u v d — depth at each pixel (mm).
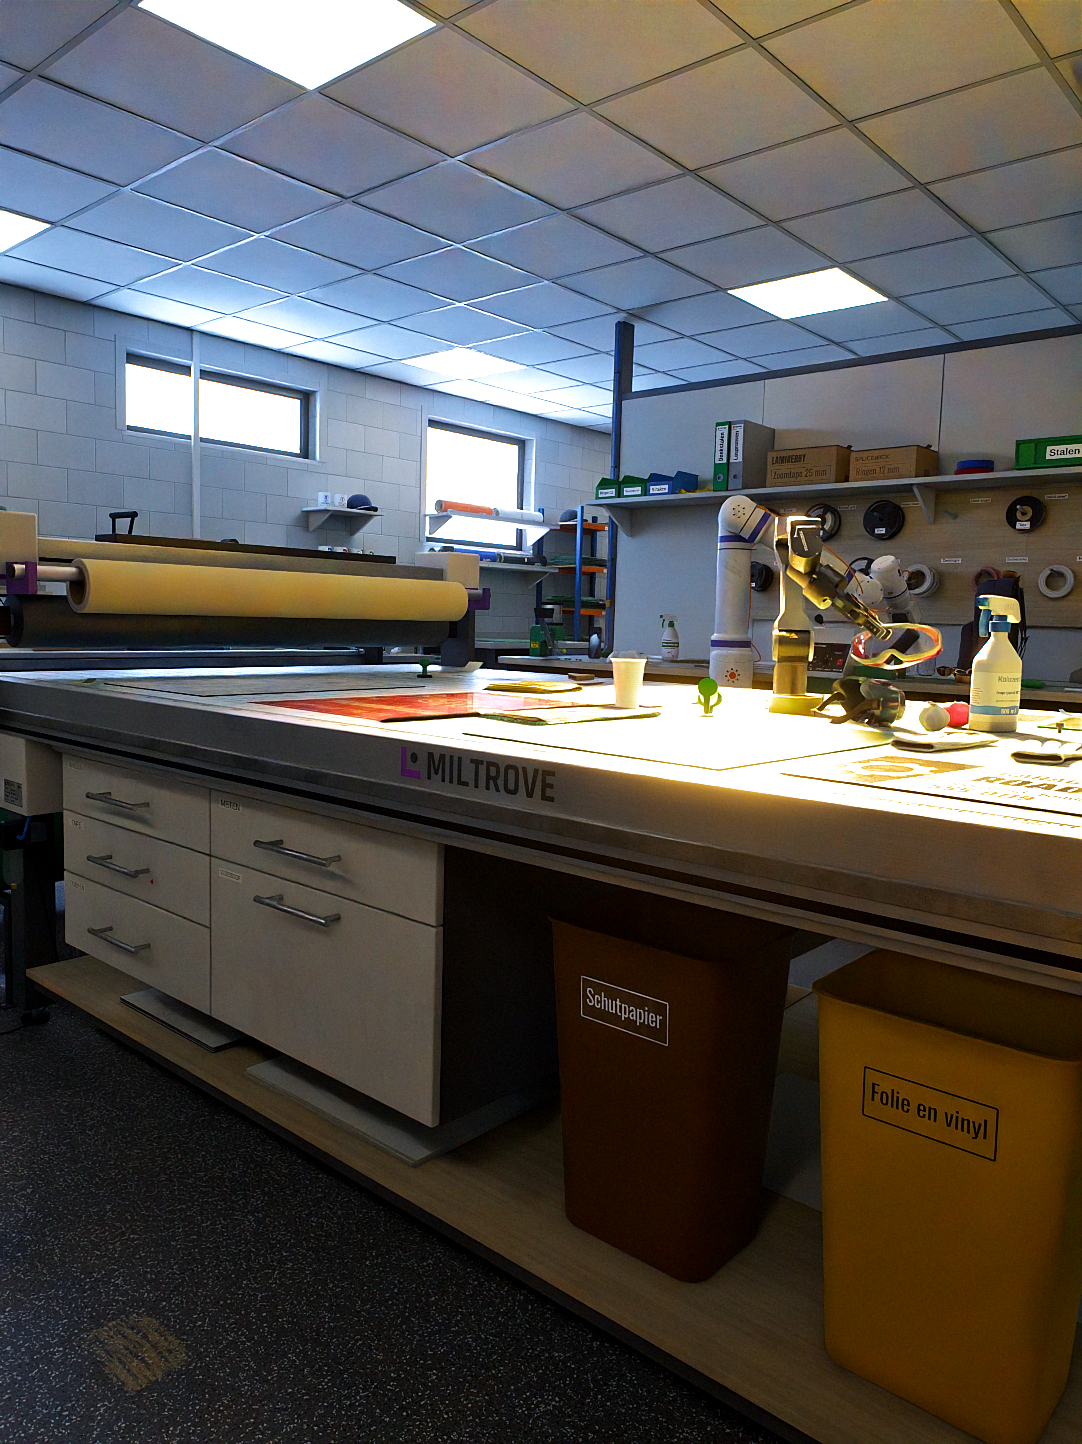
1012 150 3472
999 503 4319
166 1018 2278
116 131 3519
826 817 1033
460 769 1377
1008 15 2705
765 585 5032
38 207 4213
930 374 4502
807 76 3041
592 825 1217
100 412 5649
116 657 3438
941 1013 1382
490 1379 1462
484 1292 1650
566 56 2970
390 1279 1676
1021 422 4268
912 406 4562
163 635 2707
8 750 2356
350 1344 1524
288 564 2973
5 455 5302
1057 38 2810
